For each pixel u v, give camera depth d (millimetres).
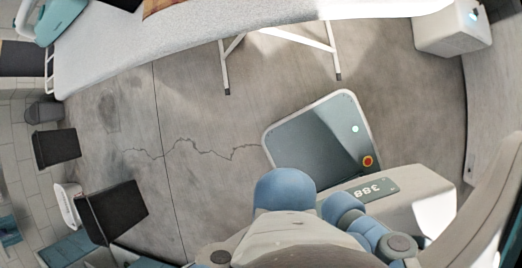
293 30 957
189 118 1263
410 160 761
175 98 1287
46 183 1838
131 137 1491
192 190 1321
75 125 1856
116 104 1525
